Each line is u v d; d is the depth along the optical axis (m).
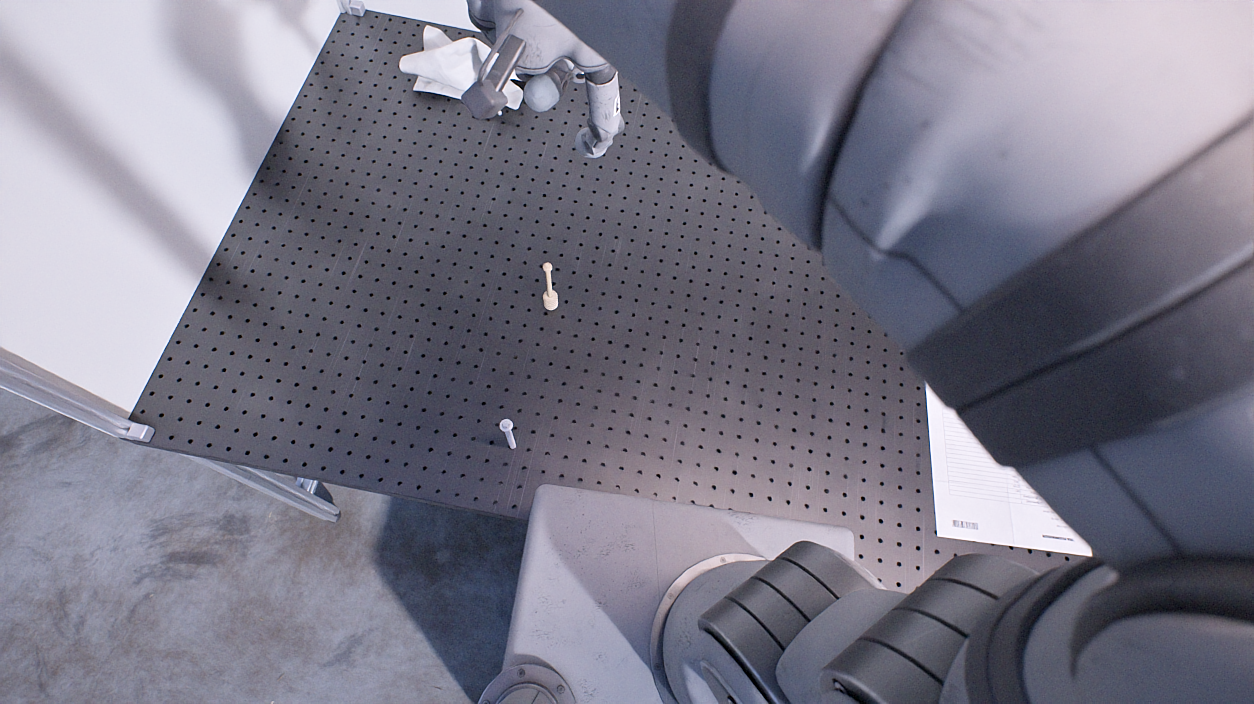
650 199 1.034
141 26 0.738
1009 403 0.122
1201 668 0.099
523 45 0.413
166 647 1.361
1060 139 0.096
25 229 0.650
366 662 1.377
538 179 1.033
